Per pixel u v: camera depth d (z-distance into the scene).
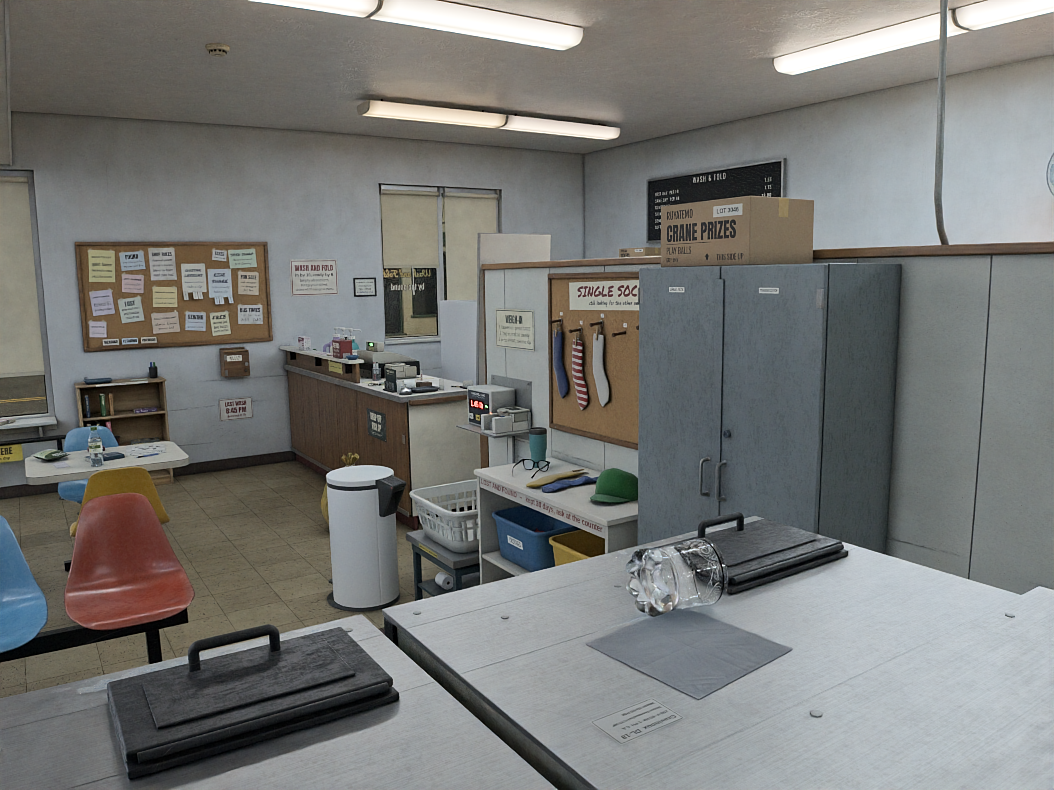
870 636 0.865
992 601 0.947
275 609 4.122
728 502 2.433
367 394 5.812
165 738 0.653
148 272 6.703
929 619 0.903
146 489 3.890
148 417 6.844
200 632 3.846
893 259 2.274
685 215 2.540
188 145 6.763
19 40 4.304
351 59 4.986
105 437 4.945
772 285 2.214
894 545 2.358
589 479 3.332
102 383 6.416
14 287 6.227
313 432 6.969
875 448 2.283
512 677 0.794
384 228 7.883
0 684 3.312
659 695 0.754
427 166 7.996
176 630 3.868
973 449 2.128
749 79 5.637
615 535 2.869
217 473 7.125
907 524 2.316
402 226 7.984
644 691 0.762
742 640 0.863
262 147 7.103
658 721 0.708
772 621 0.911
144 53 4.683
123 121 6.464
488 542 3.680
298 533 5.385
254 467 7.343
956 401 2.157
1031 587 2.026
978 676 0.741
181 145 6.733
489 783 0.623
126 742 0.646
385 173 7.765
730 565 1.036
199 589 4.398
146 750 0.637
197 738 0.655
